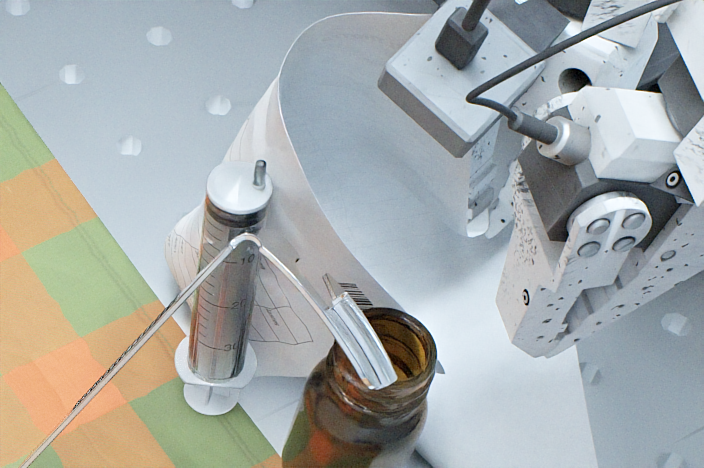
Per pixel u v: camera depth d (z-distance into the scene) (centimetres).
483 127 48.7
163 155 74.2
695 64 42.5
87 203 72.3
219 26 78.7
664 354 69.1
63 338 68.3
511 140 75.4
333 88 57.8
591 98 44.2
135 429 66.0
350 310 55.6
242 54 77.8
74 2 79.2
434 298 64.1
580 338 51.4
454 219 58.7
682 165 42.8
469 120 48.7
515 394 61.8
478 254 63.8
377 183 64.5
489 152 60.8
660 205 45.1
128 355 58.2
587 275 46.0
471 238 64.1
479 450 62.2
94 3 79.3
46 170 73.3
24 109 75.4
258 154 57.4
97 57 77.3
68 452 65.2
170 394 67.0
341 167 64.1
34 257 70.6
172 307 56.9
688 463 66.2
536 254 47.5
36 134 74.4
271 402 67.0
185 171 73.7
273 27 78.8
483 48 49.1
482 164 60.7
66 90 76.1
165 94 76.2
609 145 43.4
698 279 71.3
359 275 57.4
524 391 61.6
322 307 54.8
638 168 43.7
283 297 62.0
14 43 77.6
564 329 50.6
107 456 65.2
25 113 75.2
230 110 75.8
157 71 77.0
